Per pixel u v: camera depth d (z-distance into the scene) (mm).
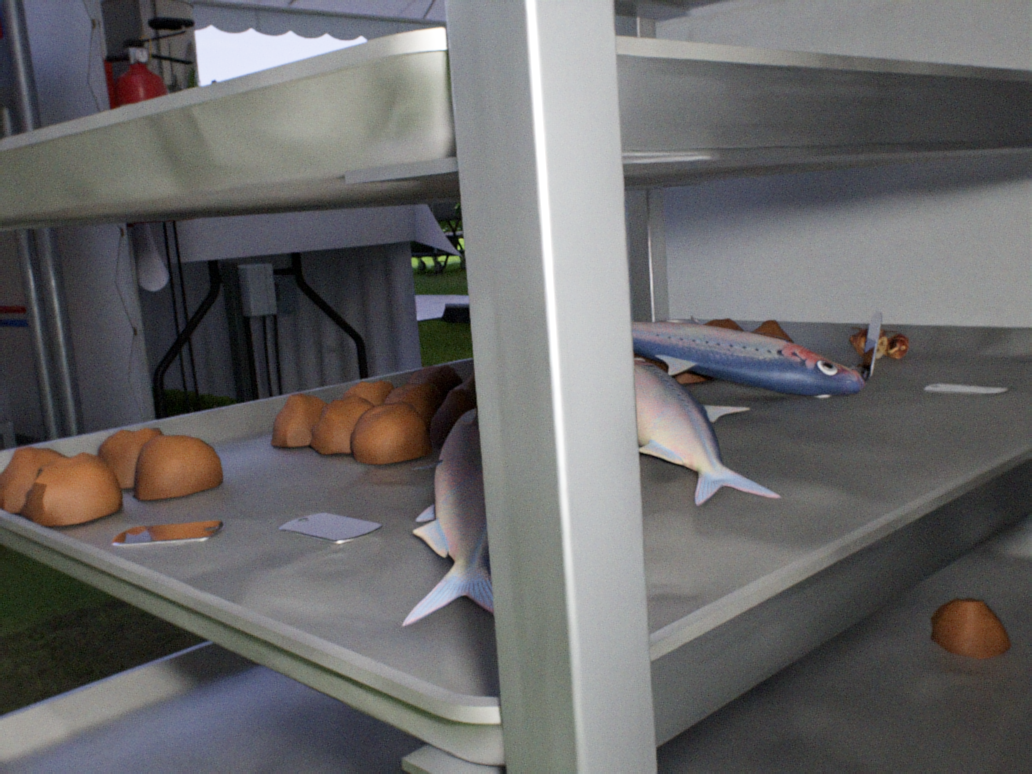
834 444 578
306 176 285
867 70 332
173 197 352
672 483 523
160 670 676
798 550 413
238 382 2398
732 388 766
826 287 1079
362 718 632
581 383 216
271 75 260
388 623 370
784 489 498
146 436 602
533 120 204
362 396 709
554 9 204
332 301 3227
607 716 228
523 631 230
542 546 222
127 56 2174
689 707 290
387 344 3070
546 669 227
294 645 298
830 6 1030
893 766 539
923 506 379
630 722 234
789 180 1089
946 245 984
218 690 686
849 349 880
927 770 533
